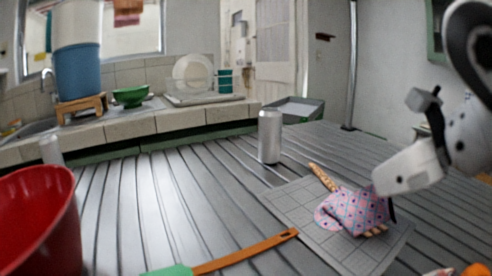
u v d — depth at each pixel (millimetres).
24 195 211
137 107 856
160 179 504
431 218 305
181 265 260
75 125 612
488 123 100
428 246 241
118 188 453
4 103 618
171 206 403
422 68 1327
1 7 360
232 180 507
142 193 440
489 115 97
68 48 551
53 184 243
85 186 443
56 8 459
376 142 745
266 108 576
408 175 172
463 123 134
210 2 1173
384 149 674
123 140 687
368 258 255
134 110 803
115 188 450
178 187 483
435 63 1137
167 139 779
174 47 1173
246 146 719
